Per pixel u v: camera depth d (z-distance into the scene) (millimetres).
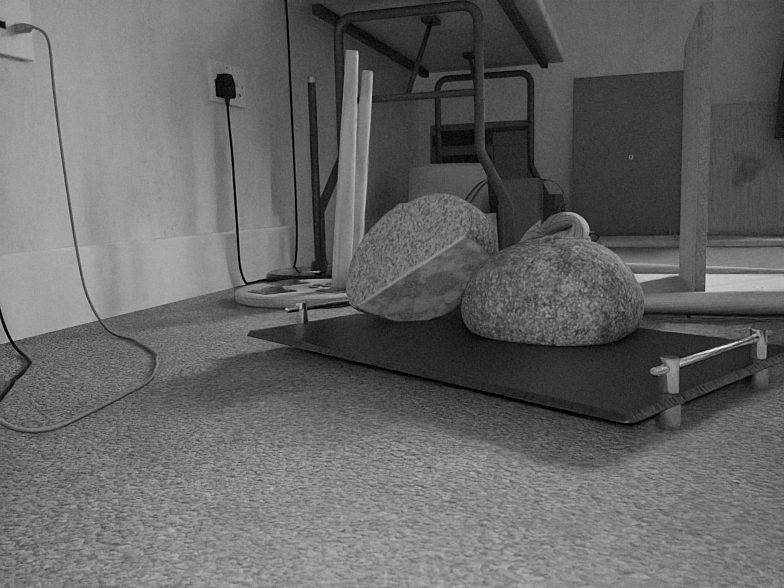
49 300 1122
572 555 383
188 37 1496
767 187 2749
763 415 611
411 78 1872
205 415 656
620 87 2915
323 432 599
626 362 687
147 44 1368
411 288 900
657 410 549
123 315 1273
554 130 3021
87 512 454
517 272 777
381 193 2704
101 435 607
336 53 1870
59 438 602
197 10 1526
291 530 422
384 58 2718
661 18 2847
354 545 401
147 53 1368
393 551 393
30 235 1104
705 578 357
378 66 2653
